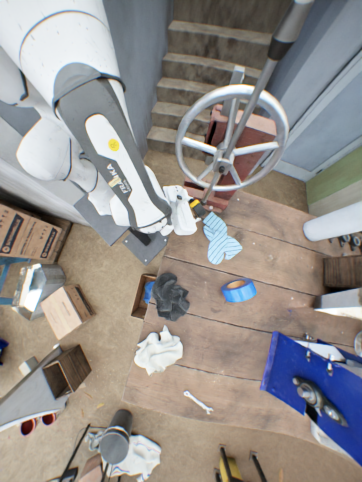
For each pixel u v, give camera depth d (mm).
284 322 509
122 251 1429
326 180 1330
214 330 505
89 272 1377
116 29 604
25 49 67
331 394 259
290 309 520
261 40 1028
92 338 1234
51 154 236
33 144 210
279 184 1640
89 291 1335
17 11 60
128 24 664
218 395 449
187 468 954
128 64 796
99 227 572
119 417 978
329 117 903
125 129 115
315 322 505
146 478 900
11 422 601
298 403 316
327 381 274
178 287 523
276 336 494
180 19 1114
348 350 472
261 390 449
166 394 451
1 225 791
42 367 917
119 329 1259
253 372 467
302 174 1560
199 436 1023
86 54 72
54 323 1043
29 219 999
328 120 924
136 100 1087
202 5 1031
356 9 505
